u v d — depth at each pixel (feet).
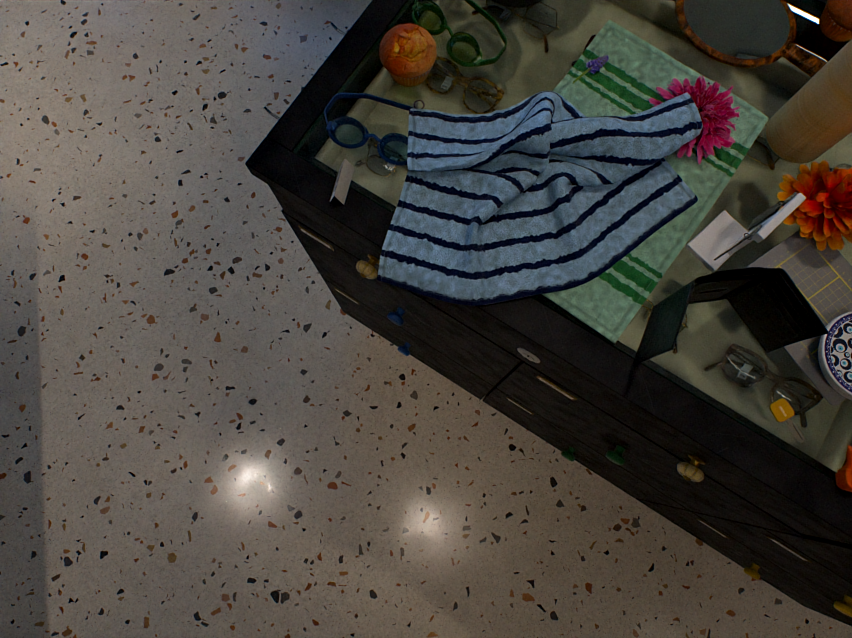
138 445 4.947
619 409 2.380
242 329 5.171
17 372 5.101
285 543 4.755
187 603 4.657
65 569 4.724
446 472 4.873
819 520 2.068
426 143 2.327
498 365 3.039
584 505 4.802
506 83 2.891
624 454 3.174
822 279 2.234
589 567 4.692
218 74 5.770
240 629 4.610
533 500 4.815
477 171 2.273
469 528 4.769
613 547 4.725
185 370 5.091
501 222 2.280
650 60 2.457
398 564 4.711
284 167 2.369
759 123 2.384
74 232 5.399
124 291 5.262
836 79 1.965
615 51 2.468
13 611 4.654
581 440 3.590
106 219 5.425
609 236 2.262
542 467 4.875
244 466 4.899
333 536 4.765
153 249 5.352
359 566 4.710
